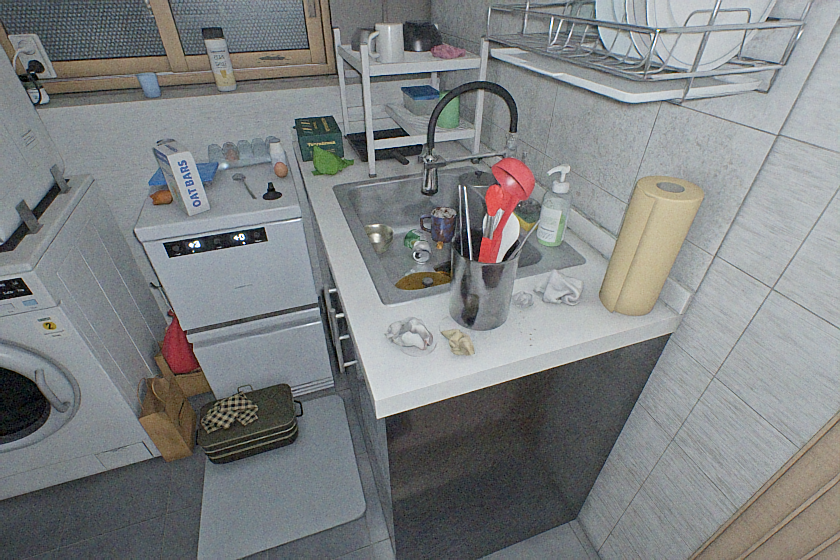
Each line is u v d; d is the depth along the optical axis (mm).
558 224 912
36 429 1188
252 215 1164
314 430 1549
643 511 996
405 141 1253
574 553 1228
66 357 1125
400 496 830
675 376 825
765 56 564
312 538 1264
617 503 1087
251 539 1254
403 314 774
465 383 670
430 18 1586
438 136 1278
